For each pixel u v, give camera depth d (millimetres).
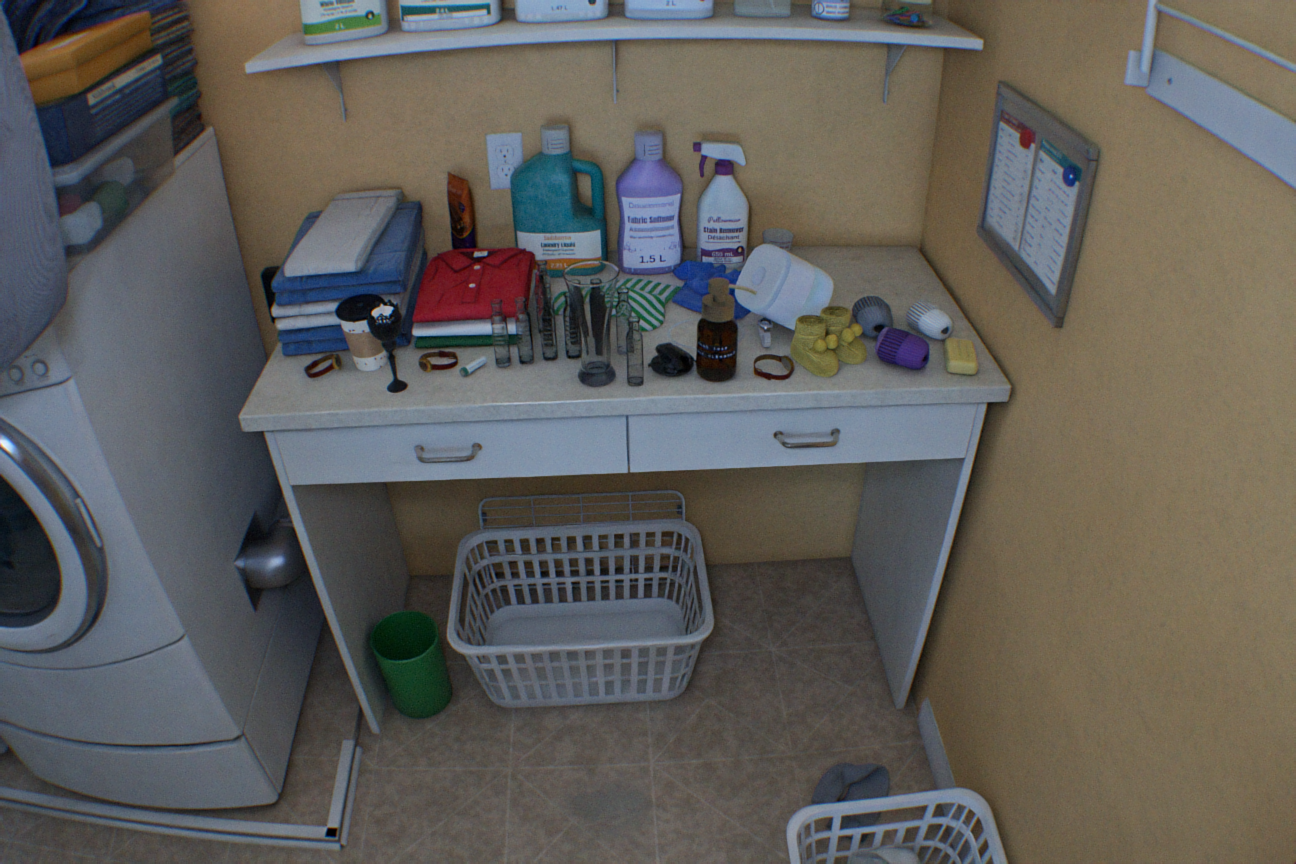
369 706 1853
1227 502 849
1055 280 1226
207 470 1505
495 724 1946
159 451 1321
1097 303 1124
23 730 1506
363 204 1603
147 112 1252
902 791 1793
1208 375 877
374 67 1542
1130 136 988
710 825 1743
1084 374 1175
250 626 1654
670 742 1912
